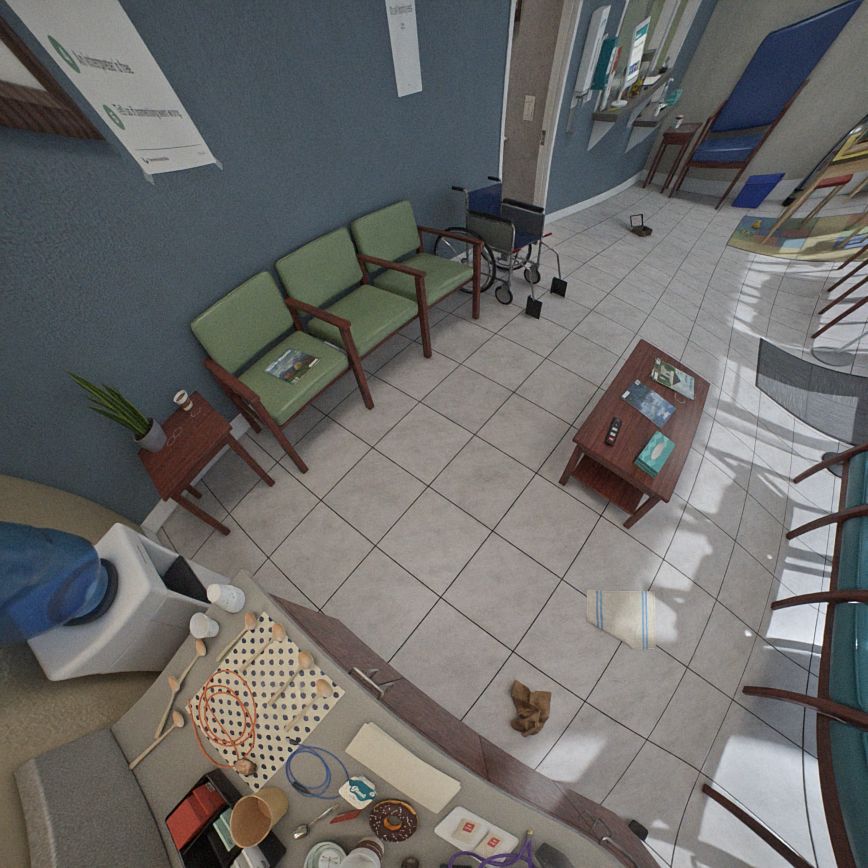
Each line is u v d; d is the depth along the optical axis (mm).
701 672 1438
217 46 990
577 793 1146
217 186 1083
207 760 582
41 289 940
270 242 1401
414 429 2053
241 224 1220
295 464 1867
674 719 1351
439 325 2455
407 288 1943
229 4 993
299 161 1231
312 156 1256
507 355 2309
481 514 1825
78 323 1008
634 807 1176
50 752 536
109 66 896
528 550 1742
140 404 1332
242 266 1372
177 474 1315
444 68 1497
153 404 1402
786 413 2183
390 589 1670
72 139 891
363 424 2077
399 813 530
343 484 1909
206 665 680
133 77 917
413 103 1452
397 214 1807
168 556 999
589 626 1579
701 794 1175
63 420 1102
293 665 692
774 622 1500
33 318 954
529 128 2594
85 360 1063
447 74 1520
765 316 2819
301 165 1246
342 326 1512
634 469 1434
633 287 2792
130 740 594
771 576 1618
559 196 3182
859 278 3070
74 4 865
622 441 1495
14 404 1013
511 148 2808
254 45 1036
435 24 1404
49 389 1039
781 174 4019
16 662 627
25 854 478
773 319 2799
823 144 3883
